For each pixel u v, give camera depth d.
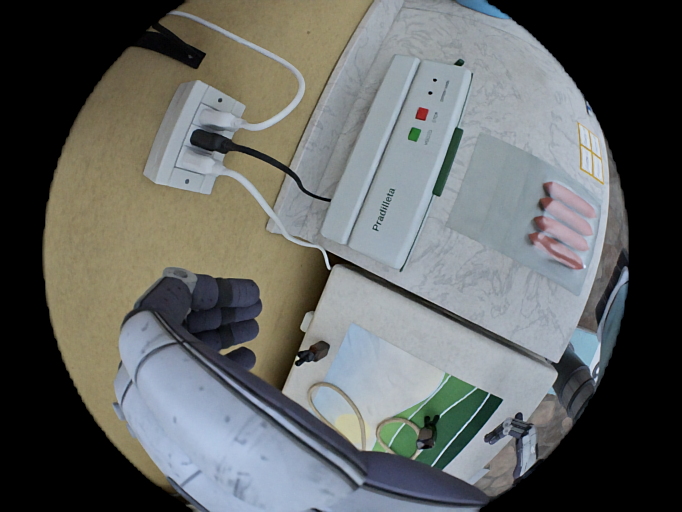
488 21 0.369
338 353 0.557
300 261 0.664
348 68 0.451
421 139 0.388
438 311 0.498
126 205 0.256
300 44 0.357
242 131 0.363
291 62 0.366
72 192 0.175
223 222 0.411
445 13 0.421
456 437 0.435
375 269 0.498
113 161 0.216
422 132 0.387
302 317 0.804
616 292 0.107
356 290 0.545
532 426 0.261
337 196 0.448
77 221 0.195
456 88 0.360
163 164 0.236
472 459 0.410
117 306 0.284
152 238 0.308
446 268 0.443
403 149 0.401
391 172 0.409
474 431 0.420
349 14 0.393
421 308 0.491
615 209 0.778
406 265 0.458
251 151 0.228
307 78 0.414
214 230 0.401
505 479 0.934
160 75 0.211
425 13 0.443
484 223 0.415
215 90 0.245
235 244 0.454
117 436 0.282
